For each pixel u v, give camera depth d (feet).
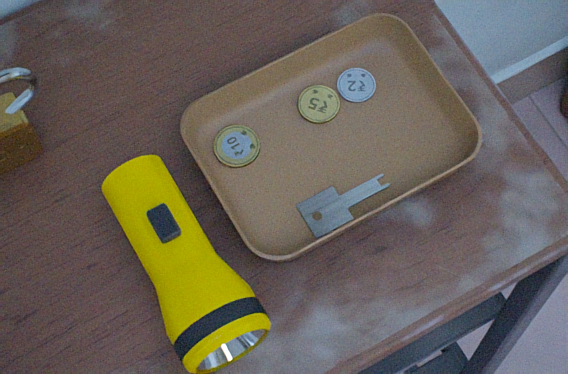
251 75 2.103
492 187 2.103
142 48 2.216
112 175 1.961
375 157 2.115
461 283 2.026
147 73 2.194
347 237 2.060
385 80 2.181
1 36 2.225
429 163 2.111
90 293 2.013
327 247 2.052
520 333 2.695
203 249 1.911
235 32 2.233
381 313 2.003
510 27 3.818
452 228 2.069
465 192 2.098
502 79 4.140
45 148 2.127
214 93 2.086
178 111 2.161
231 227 2.066
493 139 2.143
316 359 1.968
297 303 2.009
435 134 2.135
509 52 4.017
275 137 2.130
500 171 2.116
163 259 1.895
